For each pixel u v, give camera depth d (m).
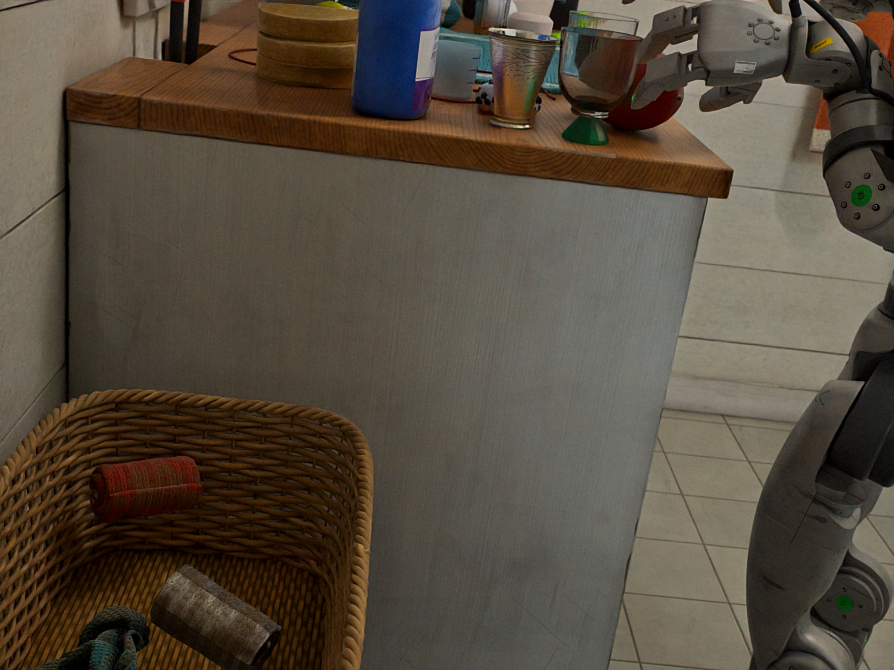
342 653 0.799
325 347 1.250
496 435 1.293
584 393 1.275
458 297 1.231
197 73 1.320
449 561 1.354
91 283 1.219
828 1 1.326
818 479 1.193
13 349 1.077
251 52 1.540
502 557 1.353
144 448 1.164
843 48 1.036
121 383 1.262
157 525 1.190
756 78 1.064
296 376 1.262
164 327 1.238
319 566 1.219
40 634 1.044
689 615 2.001
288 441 1.169
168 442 1.166
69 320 1.234
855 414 1.143
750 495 2.471
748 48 1.048
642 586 2.070
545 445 1.299
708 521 2.335
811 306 2.784
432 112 1.275
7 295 1.043
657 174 1.180
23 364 1.111
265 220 1.196
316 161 1.173
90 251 1.205
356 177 1.180
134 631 0.909
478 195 1.189
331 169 1.177
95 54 1.245
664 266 1.221
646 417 1.288
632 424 1.291
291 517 1.192
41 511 1.063
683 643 1.920
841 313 2.792
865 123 1.048
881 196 1.013
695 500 2.415
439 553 1.350
